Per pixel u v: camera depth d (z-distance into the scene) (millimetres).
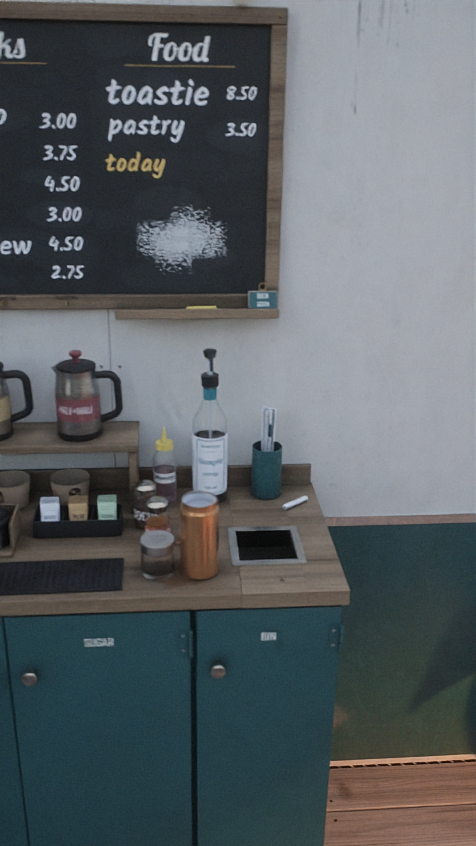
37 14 1512
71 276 1713
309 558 1635
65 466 1894
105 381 1822
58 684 1570
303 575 1578
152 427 1873
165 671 1577
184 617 1533
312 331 1815
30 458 1879
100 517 1708
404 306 1810
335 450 1932
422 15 1587
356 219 1728
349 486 1972
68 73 1565
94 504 1746
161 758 1660
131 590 1523
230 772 1689
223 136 1630
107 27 1540
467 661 2204
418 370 1871
